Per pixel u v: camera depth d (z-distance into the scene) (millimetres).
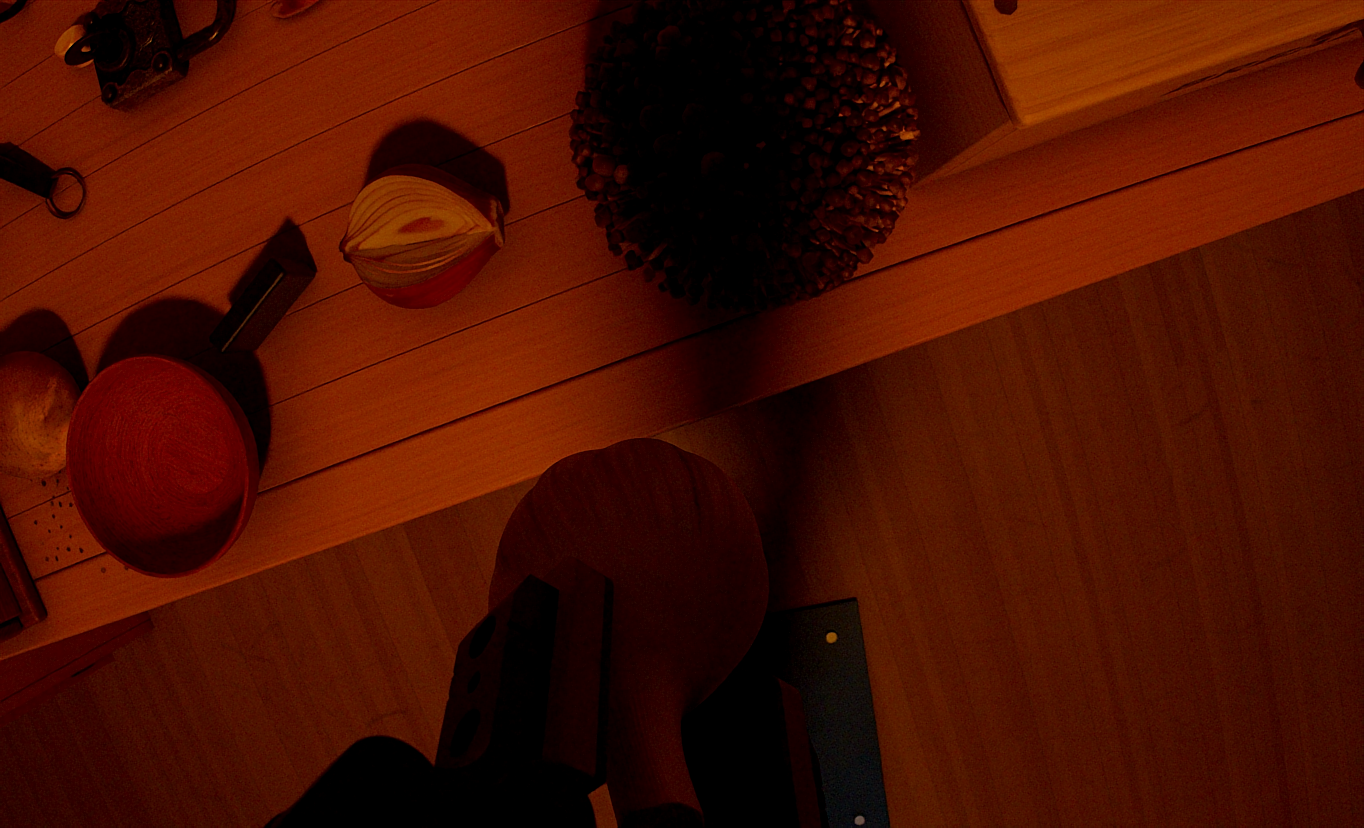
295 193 468
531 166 460
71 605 505
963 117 326
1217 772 1397
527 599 120
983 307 456
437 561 1424
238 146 467
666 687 136
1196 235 445
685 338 468
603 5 449
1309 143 435
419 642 1441
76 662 1247
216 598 1455
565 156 459
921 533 1378
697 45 336
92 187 474
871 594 1392
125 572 499
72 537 499
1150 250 447
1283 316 1307
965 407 1353
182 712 1486
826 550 1388
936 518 1374
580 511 144
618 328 467
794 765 129
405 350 474
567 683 109
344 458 483
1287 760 1389
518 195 462
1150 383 1332
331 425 481
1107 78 260
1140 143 441
